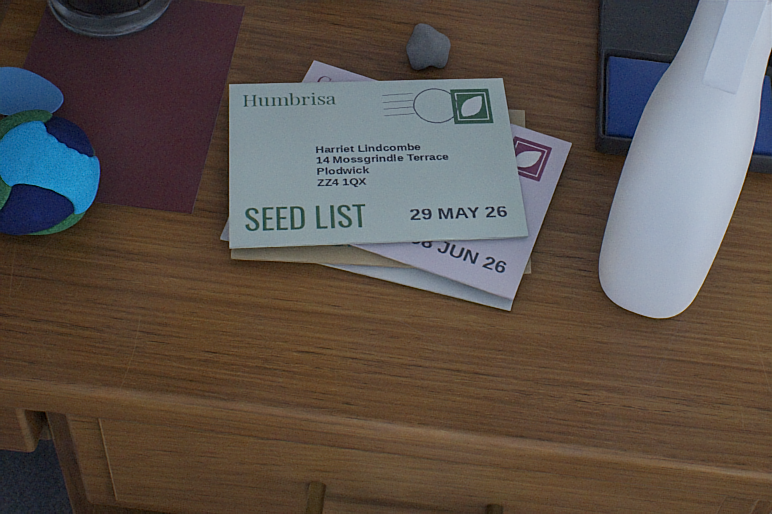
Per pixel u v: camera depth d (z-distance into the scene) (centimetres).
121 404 71.5
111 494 84.0
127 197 78.8
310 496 79.0
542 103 85.7
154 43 86.3
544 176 81.0
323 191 78.7
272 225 76.9
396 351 73.9
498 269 76.6
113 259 76.2
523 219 78.5
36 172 73.0
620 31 89.8
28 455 146.3
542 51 88.5
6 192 72.9
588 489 77.0
